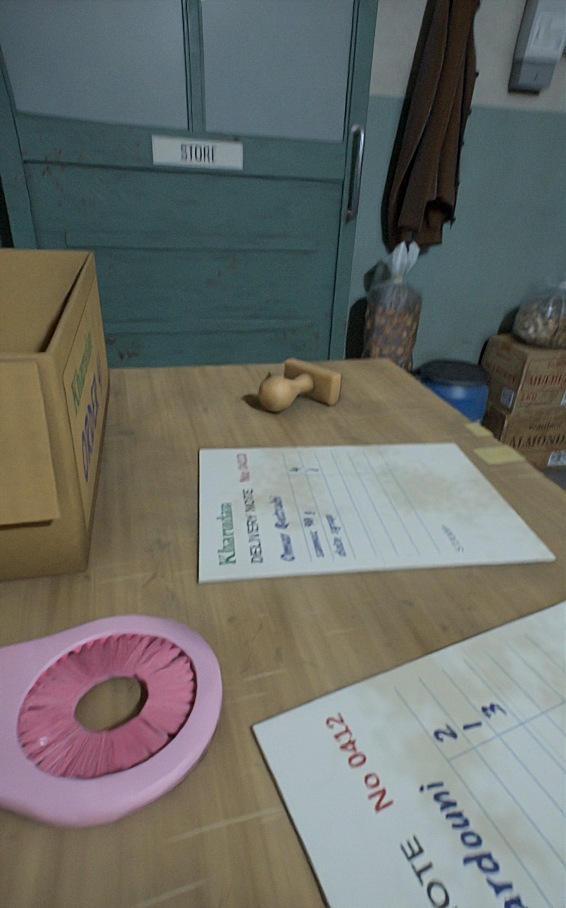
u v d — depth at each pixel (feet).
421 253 6.492
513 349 6.782
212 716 0.714
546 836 0.640
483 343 7.355
